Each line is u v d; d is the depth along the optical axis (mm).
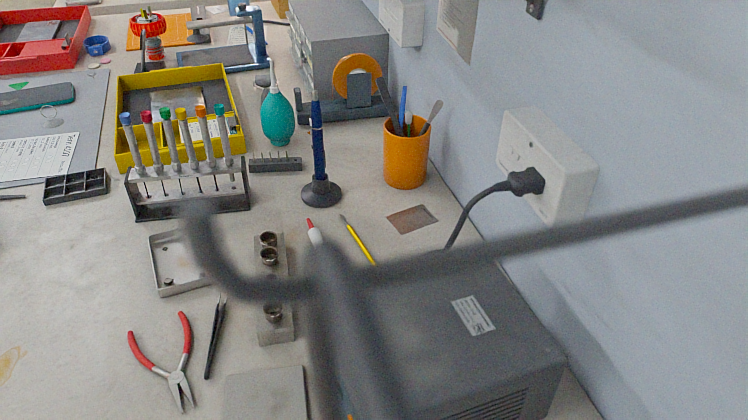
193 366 608
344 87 995
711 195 179
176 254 740
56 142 943
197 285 692
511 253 160
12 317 656
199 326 650
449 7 756
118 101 1003
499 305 545
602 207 515
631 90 452
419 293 556
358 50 1034
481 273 579
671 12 399
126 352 621
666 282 452
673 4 396
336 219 804
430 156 935
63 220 793
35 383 588
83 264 726
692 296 427
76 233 772
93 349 623
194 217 119
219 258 130
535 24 567
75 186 845
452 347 506
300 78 1153
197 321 656
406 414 102
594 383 579
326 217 808
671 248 440
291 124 927
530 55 586
